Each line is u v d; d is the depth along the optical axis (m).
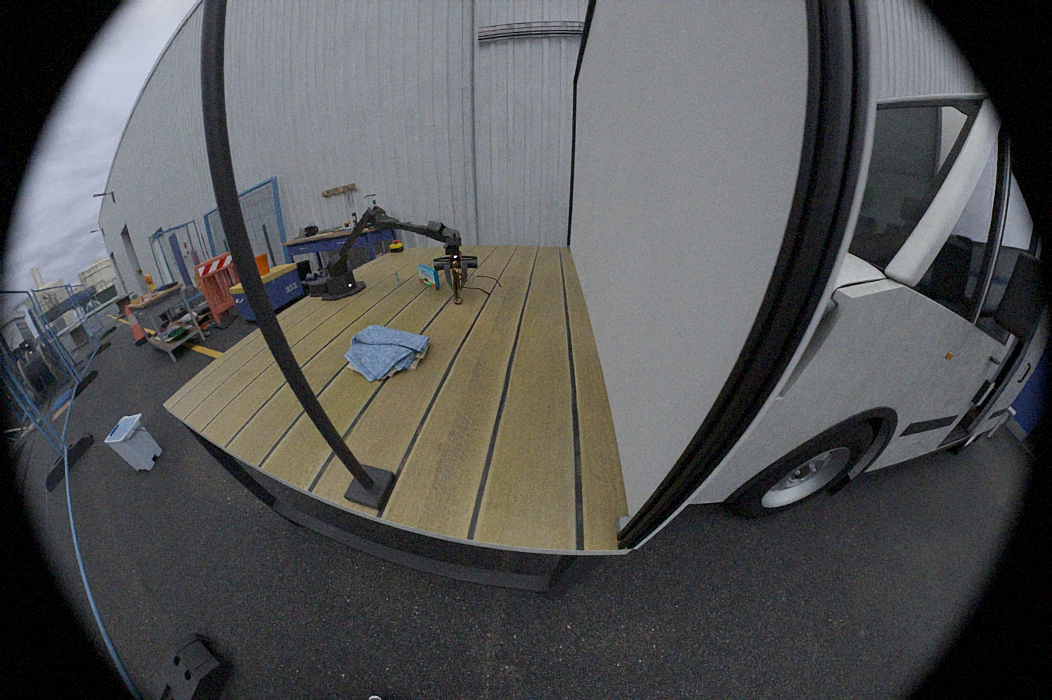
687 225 0.203
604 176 0.551
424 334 0.684
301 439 0.370
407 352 0.544
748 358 0.110
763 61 0.068
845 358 0.347
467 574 0.623
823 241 0.063
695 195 0.182
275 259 3.467
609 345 0.503
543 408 0.465
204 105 0.062
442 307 0.830
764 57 0.066
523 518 0.296
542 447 0.393
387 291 0.974
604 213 0.567
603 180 0.565
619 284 0.445
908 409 0.358
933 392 0.293
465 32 1.735
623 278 0.420
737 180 0.126
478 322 0.740
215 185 0.095
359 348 0.533
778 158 0.086
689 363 0.203
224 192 0.102
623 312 0.417
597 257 0.660
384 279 1.112
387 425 0.419
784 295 0.084
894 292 0.240
